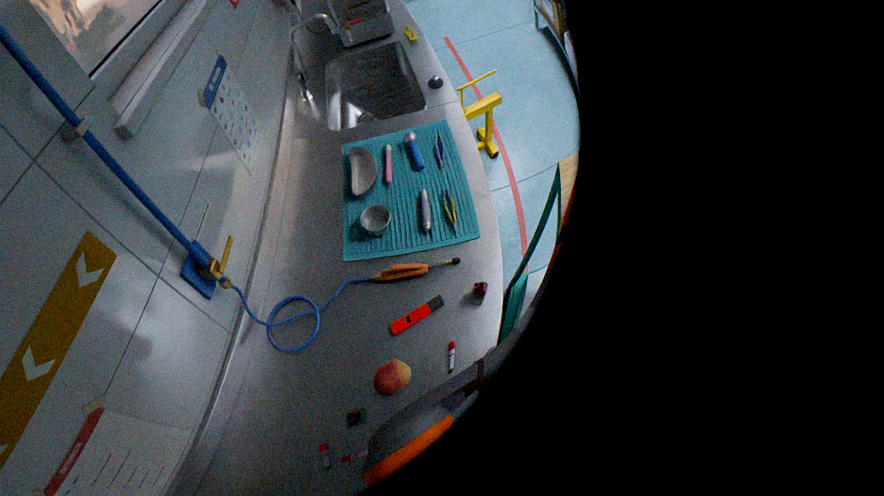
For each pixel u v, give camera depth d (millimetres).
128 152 549
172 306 539
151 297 507
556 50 946
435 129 793
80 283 415
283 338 660
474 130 1419
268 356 644
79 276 417
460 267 485
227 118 842
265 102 1095
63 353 362
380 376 402
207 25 888
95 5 756
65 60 490
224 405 556
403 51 1168
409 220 668
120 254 483
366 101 1337
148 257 526
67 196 439
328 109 1206
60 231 417
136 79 662
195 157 695
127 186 486
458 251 515
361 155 921
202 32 854
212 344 597
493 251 433
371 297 601
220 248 693
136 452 377
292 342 638
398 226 682
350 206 827
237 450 472
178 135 666
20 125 409
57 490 249
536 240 467
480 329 329
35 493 221
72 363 368
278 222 935
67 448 305
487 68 1583
